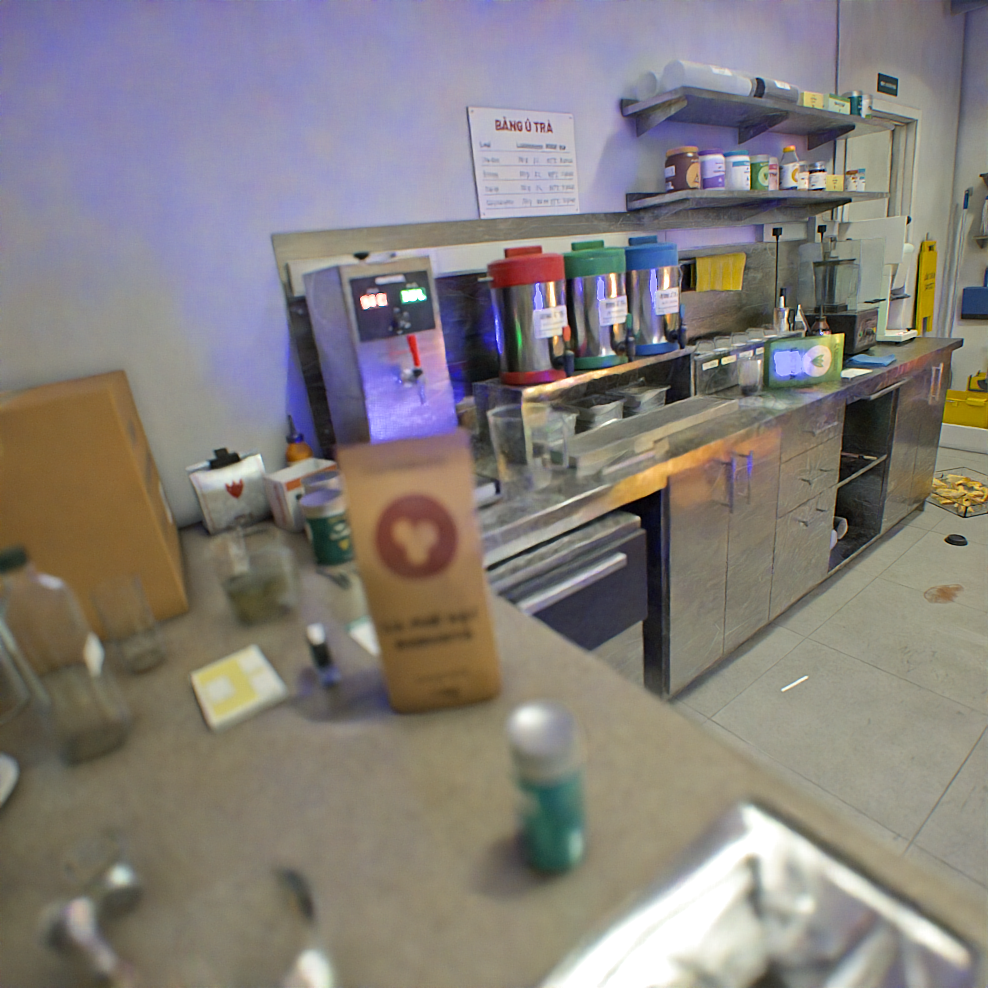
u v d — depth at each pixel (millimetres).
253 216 1312
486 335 1756
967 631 1961
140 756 654
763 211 2230
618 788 544
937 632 1982
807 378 1966
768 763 1574
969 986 340
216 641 876
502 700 681
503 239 1709
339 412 1367
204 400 1348
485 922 439
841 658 1933
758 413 1707
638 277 1702
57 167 1077
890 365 2125
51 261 1111
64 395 834
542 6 1599
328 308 1218
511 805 541
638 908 428
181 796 591
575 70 1716
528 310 1468
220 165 1246
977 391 3479
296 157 1333
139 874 506
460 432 602
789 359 1946
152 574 928
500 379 1612
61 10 1012
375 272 1155
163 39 1122
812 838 458
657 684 1774
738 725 1721
